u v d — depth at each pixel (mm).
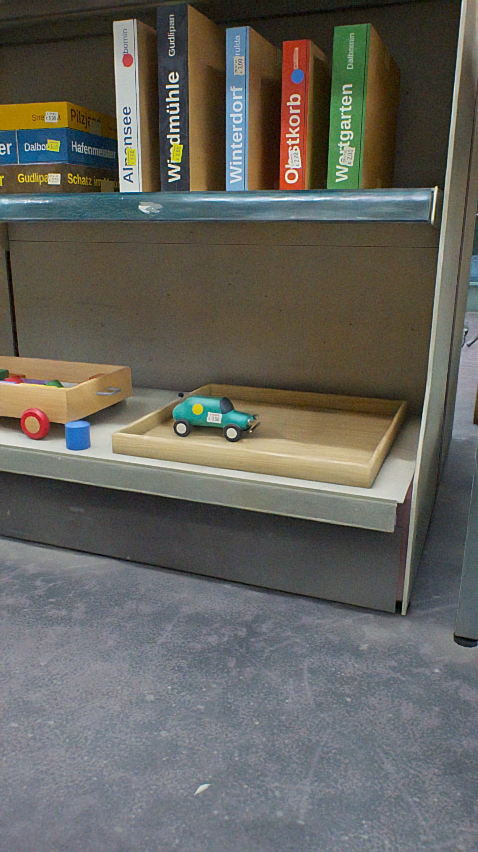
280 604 1004
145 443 1061
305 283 1343
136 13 1312
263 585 1044
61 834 622
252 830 627
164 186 1028
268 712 780
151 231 1432
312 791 671
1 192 1166
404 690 819
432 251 1242
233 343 1434
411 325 1292
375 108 981
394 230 1256
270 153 1081
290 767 701
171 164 1014
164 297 1463
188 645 904
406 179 1224
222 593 1034
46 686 822
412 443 1151
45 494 1152
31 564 1118
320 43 1214
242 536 1033
